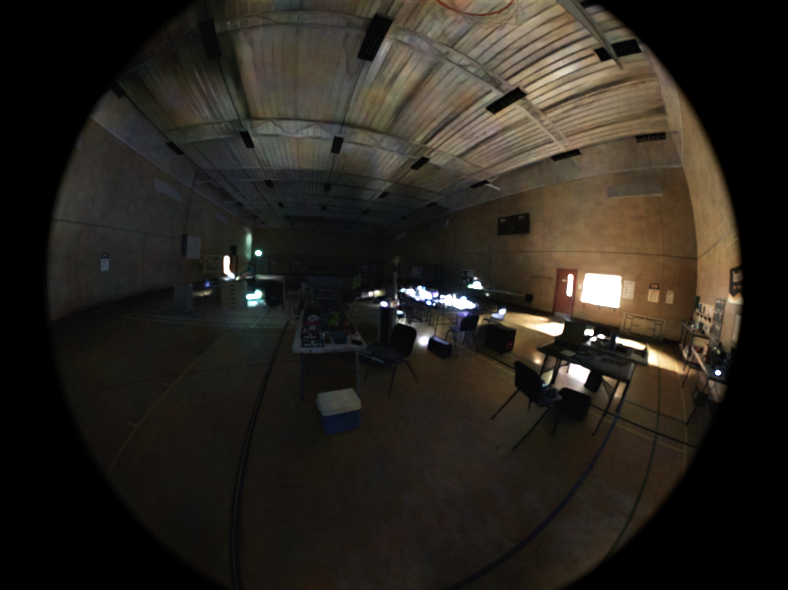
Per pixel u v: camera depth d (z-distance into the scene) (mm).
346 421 1605
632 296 3852
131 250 3605
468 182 11655
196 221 8808
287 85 4002
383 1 1420
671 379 1044
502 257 9890
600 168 4433
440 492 968
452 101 4983
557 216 6764
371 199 16715
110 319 1851
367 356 3010
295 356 3060
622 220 4052
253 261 21582
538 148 6157
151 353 1752
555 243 6987
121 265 3070
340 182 12969
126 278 3409
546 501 642
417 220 18882
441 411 1987
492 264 10566
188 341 2622
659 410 746
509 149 7136
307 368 2735
